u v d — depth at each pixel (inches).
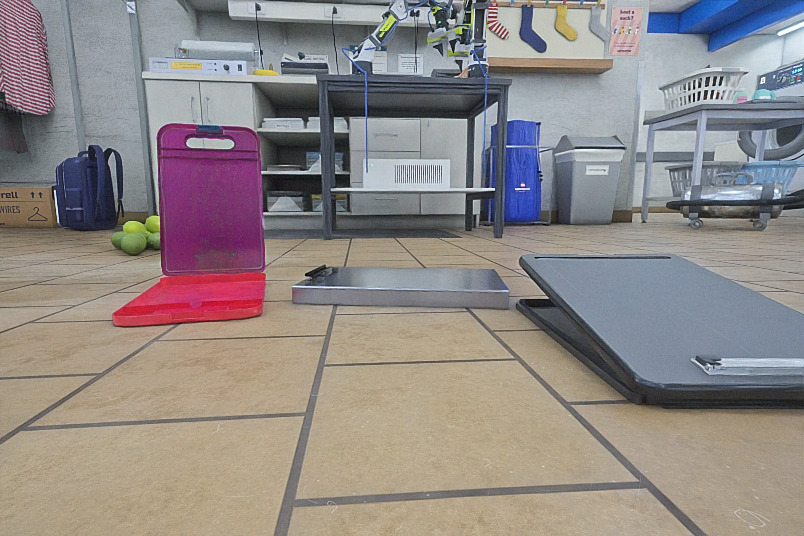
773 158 181.78
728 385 13.54
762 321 17.70
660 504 9.39
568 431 12.29
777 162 122.43
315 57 128.28
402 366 17.13
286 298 29.52
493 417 13.06
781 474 10.49
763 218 96.80
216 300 28.51
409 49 130.34
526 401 14.12
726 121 134.63
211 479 10.21
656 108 261.12
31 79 115.02
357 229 101.59
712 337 16.39
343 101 88.22
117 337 21.07
